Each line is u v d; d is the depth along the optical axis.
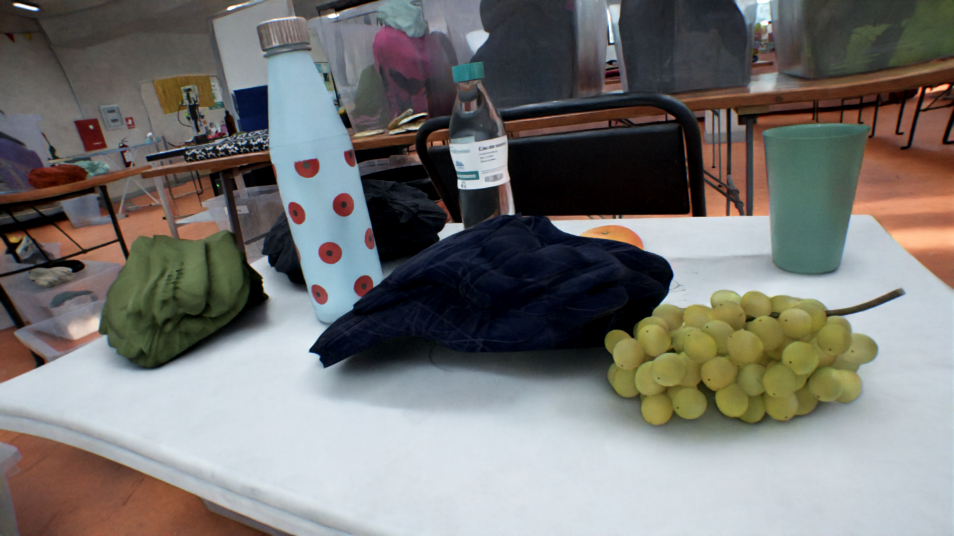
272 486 0.268
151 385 0.397
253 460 0.291
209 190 7.579
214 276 0.450
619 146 0.684
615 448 0.257
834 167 0.362
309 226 0.421
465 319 0.304
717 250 0.482
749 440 0.245
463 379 0.339
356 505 0.247
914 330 0.307
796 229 0.394
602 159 0.711
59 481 1.338
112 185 8.272
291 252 0.564
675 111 0.609
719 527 0.201
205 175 10.077
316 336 0.439
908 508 0.200
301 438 0.305
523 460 0.259
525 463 0.257
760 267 0.431
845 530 0.192
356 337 0.332
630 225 0.596
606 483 0.236
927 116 4.511
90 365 0.452
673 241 0.524
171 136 9.347
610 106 0.637
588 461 0.251
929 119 4.359
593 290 0.285
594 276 0.282
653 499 0.222
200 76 5.688
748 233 0.512
